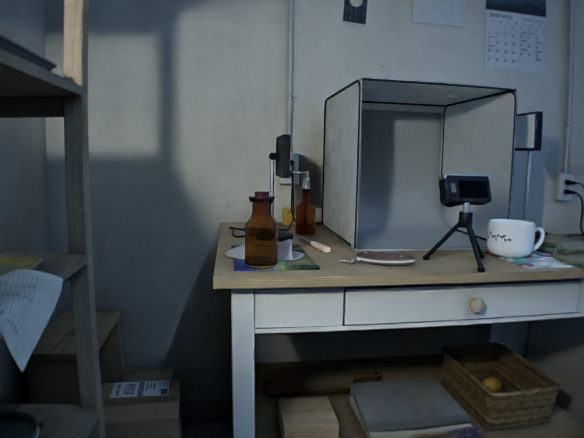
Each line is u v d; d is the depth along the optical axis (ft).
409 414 4.101
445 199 3.351
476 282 3.150
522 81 5.739
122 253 5.391
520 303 3.374
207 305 5.608
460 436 3.767
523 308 3.384
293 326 3.173
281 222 5.531
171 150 5.304
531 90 5.772
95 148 5.188
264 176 5.484
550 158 5.938
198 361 5.691
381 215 5.141
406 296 3.240
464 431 3.819
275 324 3.154
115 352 5.333
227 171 5.420
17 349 1.796
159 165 5.310
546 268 3.279
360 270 3.187
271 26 5.254
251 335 3.126
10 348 1.742
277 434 4.099
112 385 3.935
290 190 5.546
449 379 4.906
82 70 2.771
